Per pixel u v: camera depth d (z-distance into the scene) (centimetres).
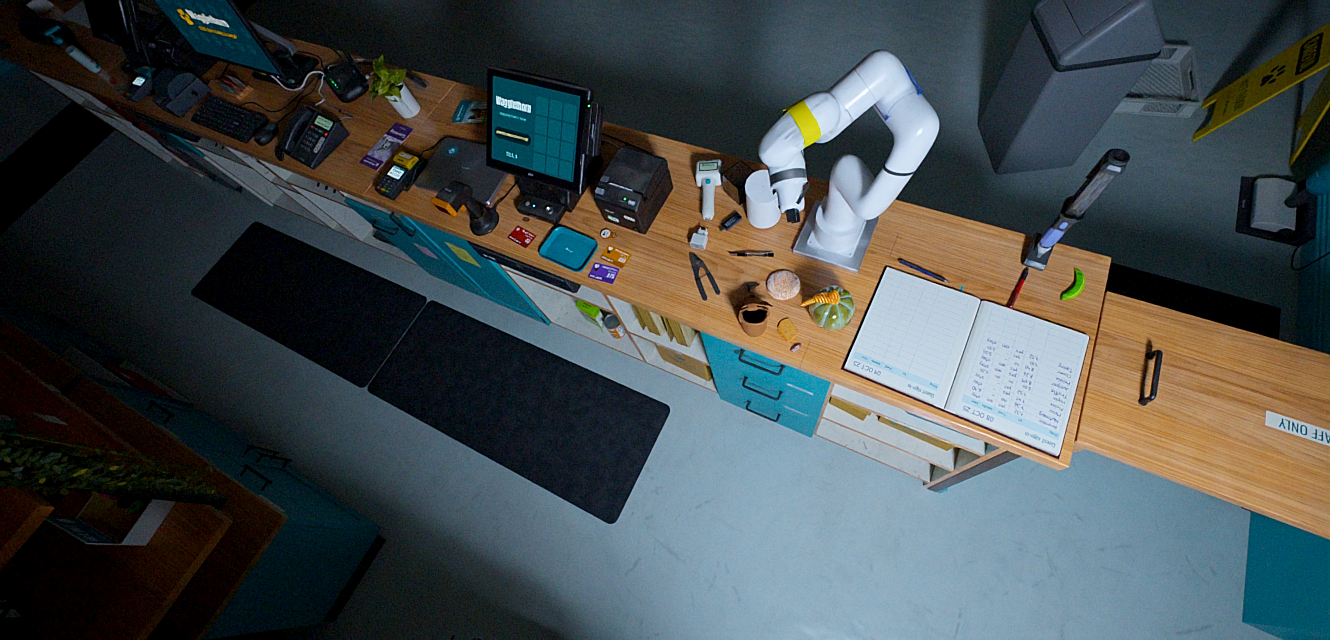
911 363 123.6
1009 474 196.7
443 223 166.0
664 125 299.3
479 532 216.7
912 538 192.5
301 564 185.0
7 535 101.2
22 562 141.7
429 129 186.0
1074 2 194.5
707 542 202.2
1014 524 189.6
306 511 189.5
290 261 296.0
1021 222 240.3
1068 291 125.7
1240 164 236.4
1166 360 116.7
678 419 224.7
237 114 202.7
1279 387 111.1
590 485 217.2
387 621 207.2
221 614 163.6
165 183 343.5
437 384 248.1
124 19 209.5
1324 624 144.2
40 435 158.9
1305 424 107.5
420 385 249.4
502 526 216.4
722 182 156.5
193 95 210.9
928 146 98.3
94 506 141.2
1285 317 205.9
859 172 114.0
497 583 207.2
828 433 203.1
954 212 247.6
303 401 256.4
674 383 231.9
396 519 224.3
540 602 201.9
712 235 148.9
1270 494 103.3
